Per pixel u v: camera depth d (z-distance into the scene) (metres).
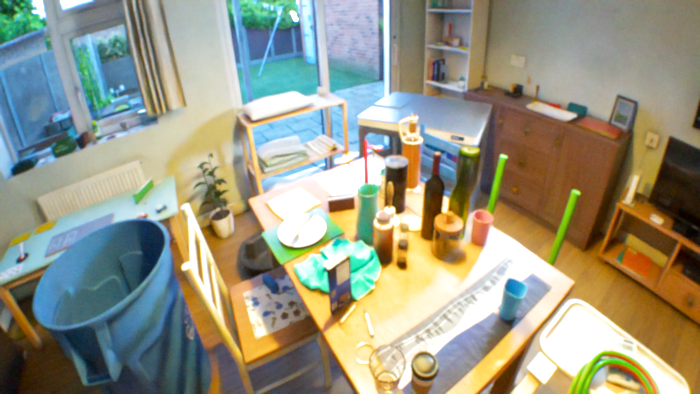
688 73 1.328
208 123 2.401
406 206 1.334
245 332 1.228
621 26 1.651
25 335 1.678
